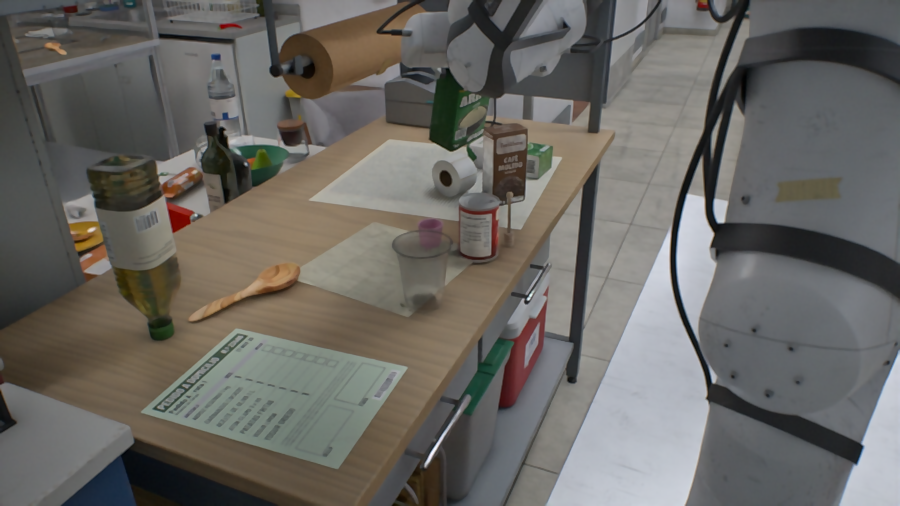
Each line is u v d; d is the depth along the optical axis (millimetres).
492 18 702
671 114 5215
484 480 1742
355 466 812
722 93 427
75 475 678
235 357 1005
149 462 922
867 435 810
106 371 980
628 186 3937
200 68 3643
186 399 922
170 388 943
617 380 906
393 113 2021
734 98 417
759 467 508
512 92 2015
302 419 885
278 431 865
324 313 1111
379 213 1461
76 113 4194
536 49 772
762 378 399
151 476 987
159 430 870
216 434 861
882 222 389
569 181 1614
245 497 863
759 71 420
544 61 799
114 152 4210
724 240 432
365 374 967
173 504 1187
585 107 5408
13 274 1137
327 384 948
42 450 702
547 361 2184
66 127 4287
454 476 1633
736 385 419
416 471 1337
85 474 689
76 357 1011
